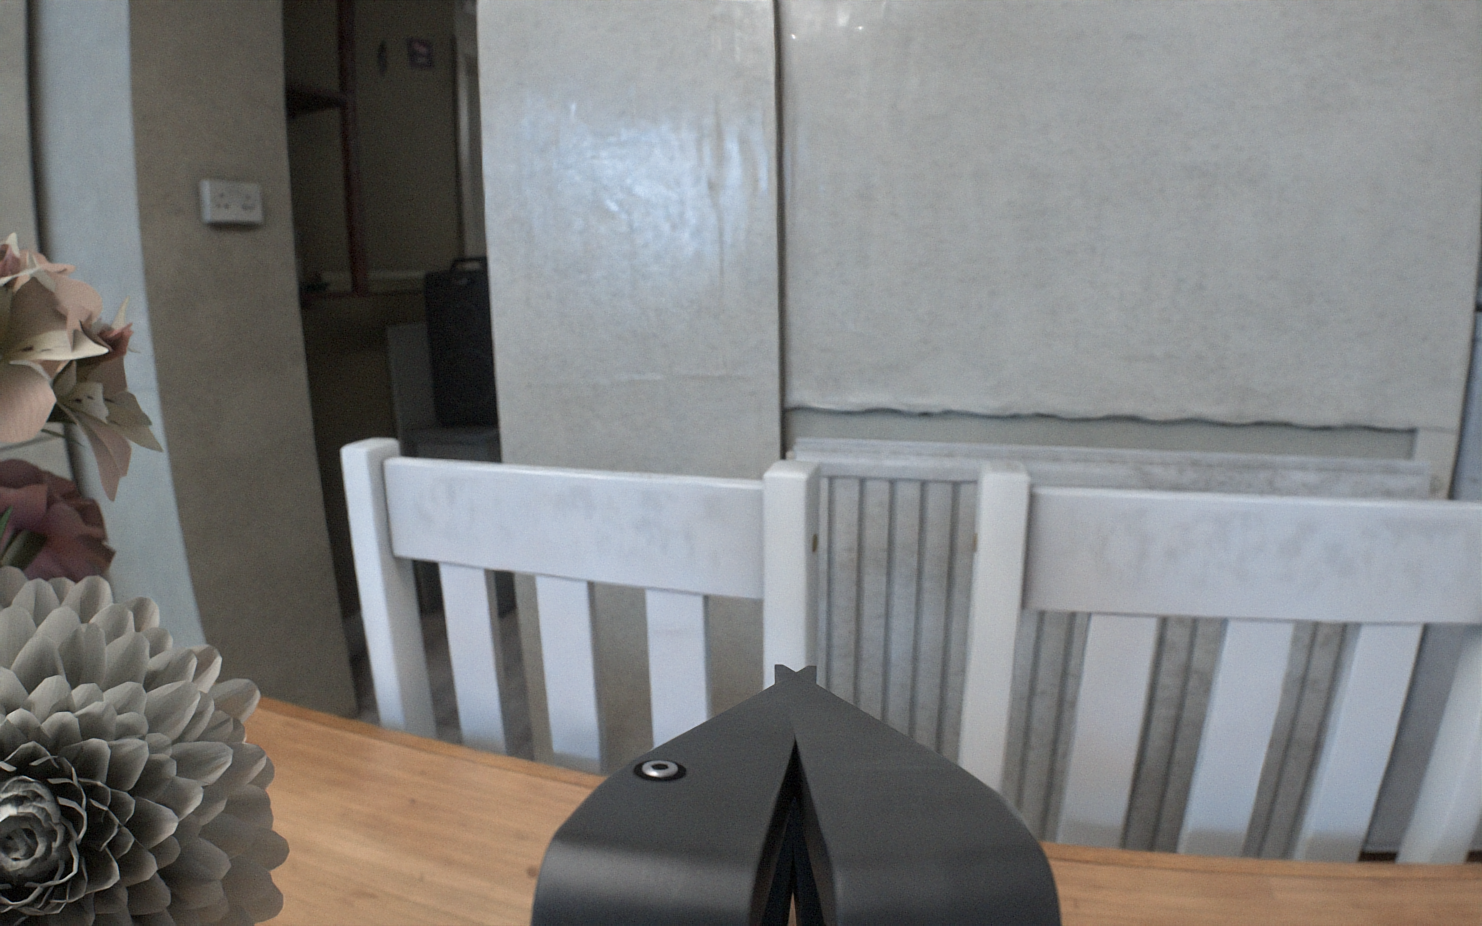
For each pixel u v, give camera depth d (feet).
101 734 0.434
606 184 3.449
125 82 4.198
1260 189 2.822
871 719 0.343
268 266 5.496
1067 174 3.008
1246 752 1.692
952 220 3.170
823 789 0.267
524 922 1.460
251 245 5.320
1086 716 1.776
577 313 3.623
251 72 5.126
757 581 1.843
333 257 7.255
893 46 3.073
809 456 3.233
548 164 3.499
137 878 0.407
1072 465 2.963
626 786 0.265
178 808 0.447
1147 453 2.898
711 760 0.294
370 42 7.437
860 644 3.382
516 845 1.689
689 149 3.318
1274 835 3.049
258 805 0.558
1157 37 2.794
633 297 3.535
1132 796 3.207
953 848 0.217
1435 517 1.474
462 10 8.907
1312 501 1.547
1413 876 1.378
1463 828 1.528
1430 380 2.775
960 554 3.159
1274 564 1.590
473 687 2.206
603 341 3.620
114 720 0.426
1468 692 1.524
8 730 0.390
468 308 8.223
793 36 3.166
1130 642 1.714
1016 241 3.121
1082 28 2.862
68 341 0.545
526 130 3.489
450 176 9.016
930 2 2.993
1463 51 2.457
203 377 4.992
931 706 3.338
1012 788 3.326
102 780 0.416
